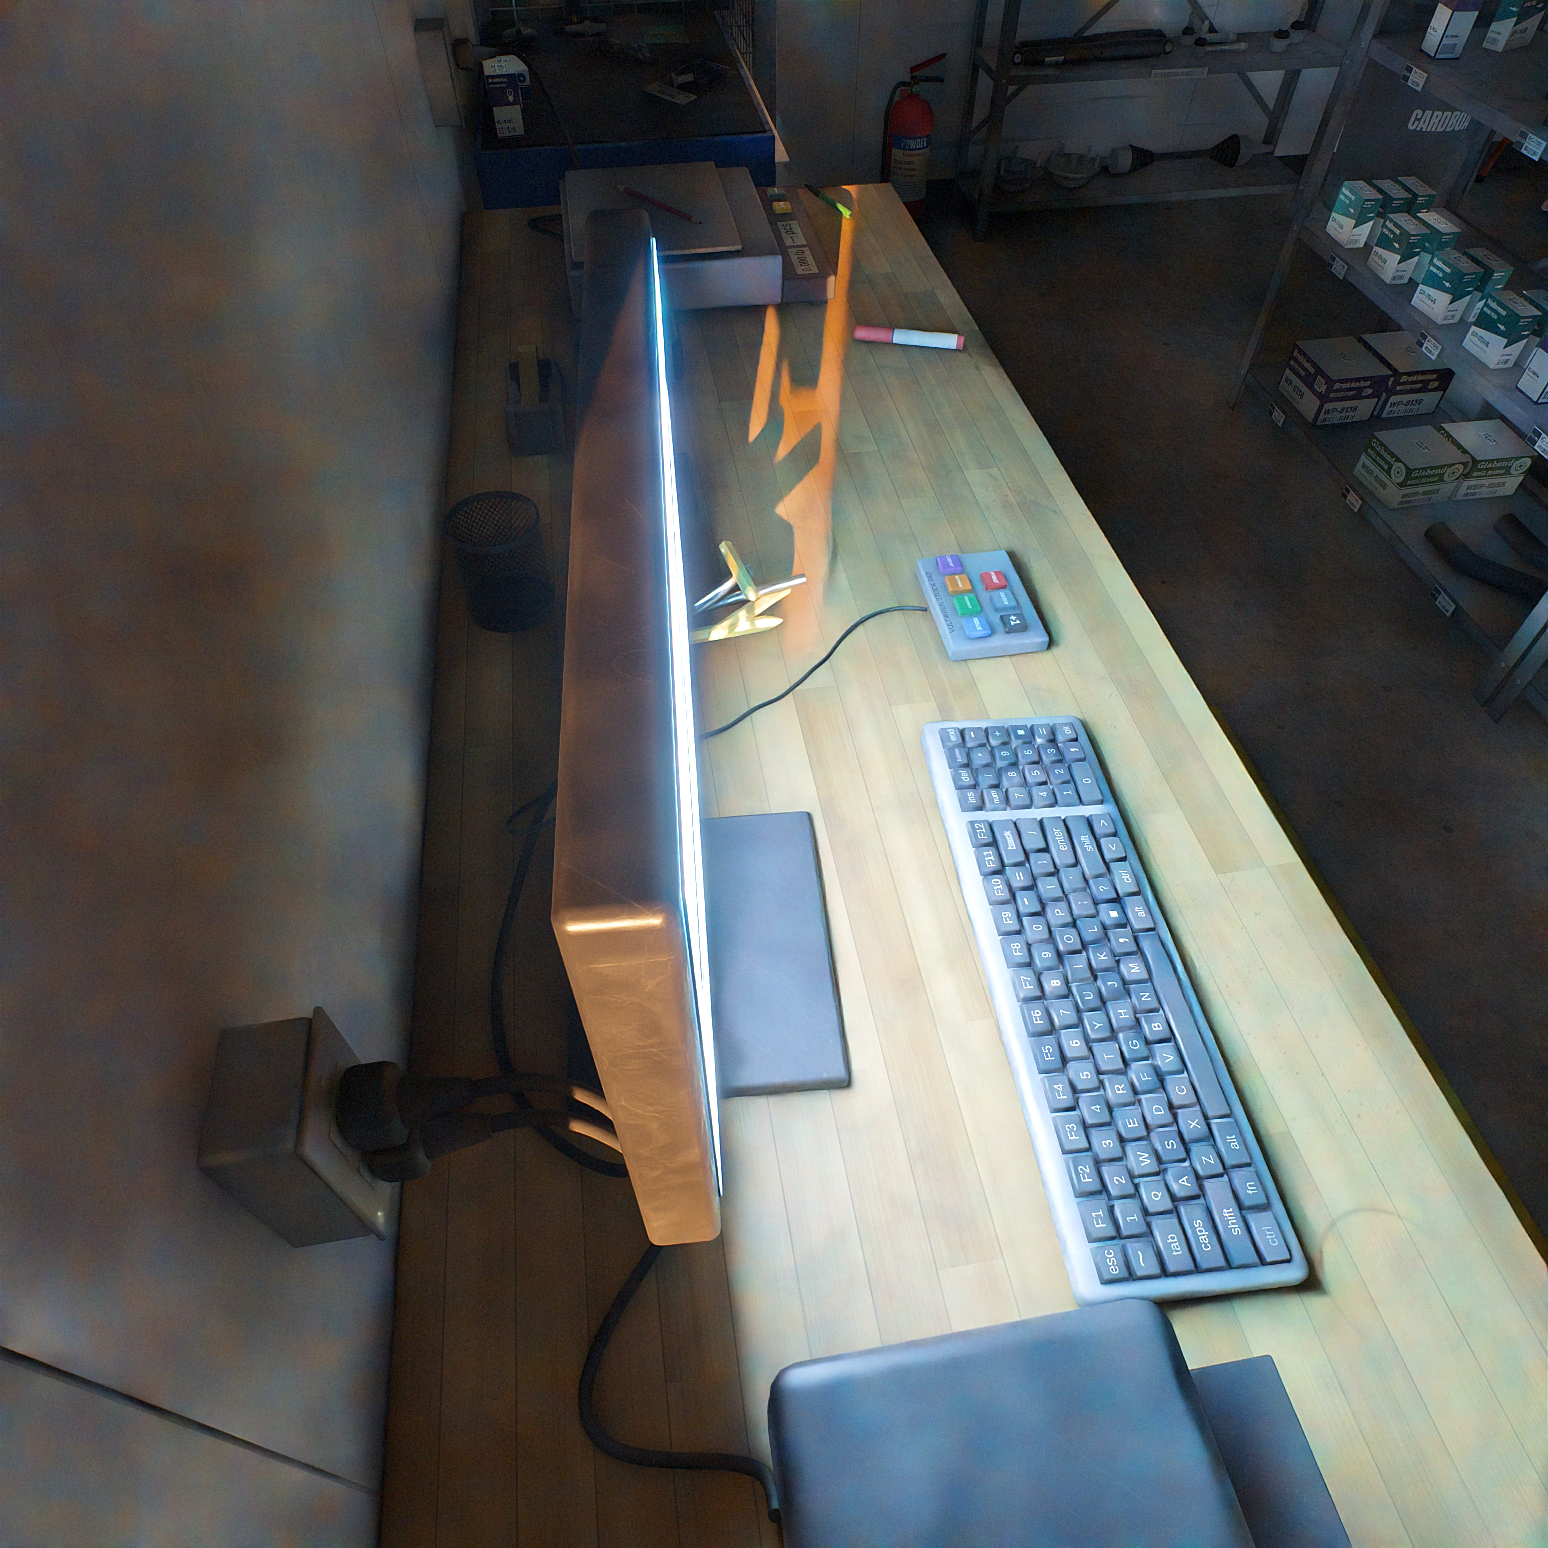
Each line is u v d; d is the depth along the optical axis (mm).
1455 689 2189
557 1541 515
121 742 370
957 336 1271
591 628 344
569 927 273
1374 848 1921
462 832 800
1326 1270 596
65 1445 291
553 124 1619
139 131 451
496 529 1048
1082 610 967
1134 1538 408
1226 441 2797
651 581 360
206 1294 381
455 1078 438
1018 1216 616
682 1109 368
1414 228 2239
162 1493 336
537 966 725
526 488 1094
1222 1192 604
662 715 320
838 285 1395
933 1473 421
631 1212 617
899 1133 648
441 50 1308
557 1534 517
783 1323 579
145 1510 325
